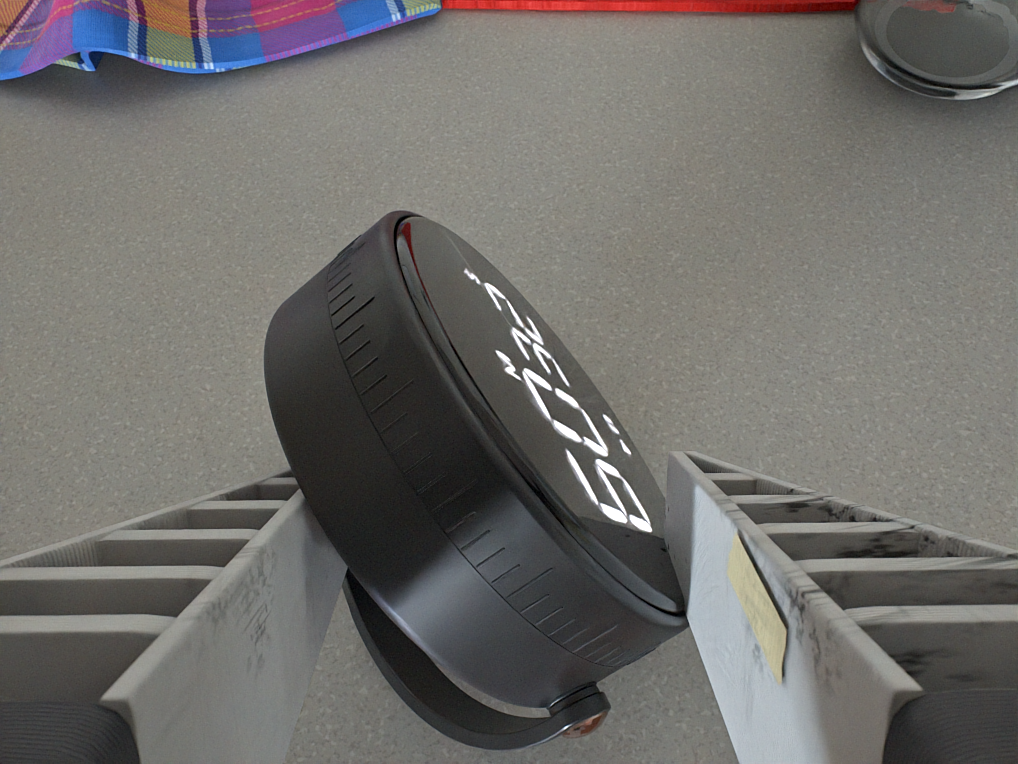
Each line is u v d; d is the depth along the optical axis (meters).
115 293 0.198
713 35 0.238
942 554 0.078
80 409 0.180
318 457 0.090
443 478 0.085
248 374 0.182
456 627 0.089
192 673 0.058
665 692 0.139
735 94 0.223
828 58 0.228
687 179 0.206
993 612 0.061
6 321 0.195
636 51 0.236
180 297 0.196
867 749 0.052
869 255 0.189
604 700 0.103
